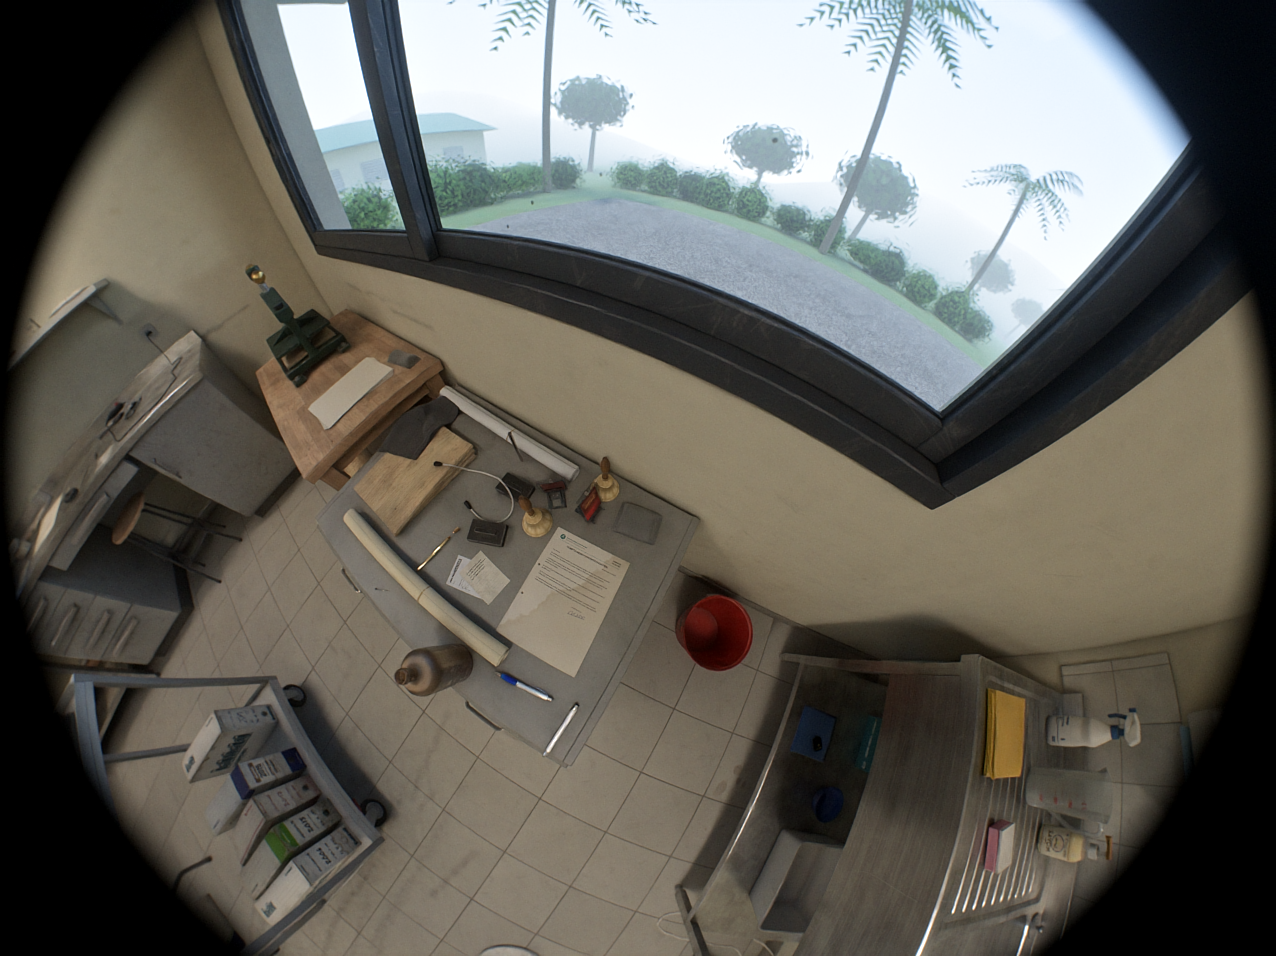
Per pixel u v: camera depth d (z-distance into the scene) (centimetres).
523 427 82.7
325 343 74.4
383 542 54.2
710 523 74.7
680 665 100.6
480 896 33.9
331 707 61.8
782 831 49.3
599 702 46.7
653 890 44.5
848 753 65.6
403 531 59.4
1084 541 16.3
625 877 47.6
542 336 51.1
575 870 47.7
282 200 52.3
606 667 51.0
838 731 71.2
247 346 83.7
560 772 71.1
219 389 56.9
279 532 93.9
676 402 47.6
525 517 62.0
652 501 74.7
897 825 21.6
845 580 61.8
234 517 87.7
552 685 47.4
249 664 54.9
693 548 95.2
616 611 58.1
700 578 116.6
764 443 44.1
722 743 82.7
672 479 67.3
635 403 53.2
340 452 60.7
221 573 69.3
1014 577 29.0
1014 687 26.0
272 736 37.4
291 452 54.2
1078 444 13.3
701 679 97.8
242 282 66.4
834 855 38.8
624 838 57.8
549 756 40.3
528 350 56.7
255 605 70.4
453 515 64.3
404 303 67.9
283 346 61.9
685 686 95.8
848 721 73.2
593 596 59.1
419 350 84.1
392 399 71.8
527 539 64.4
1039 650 33.4
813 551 59.7
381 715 67.5
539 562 61.4
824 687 81.7
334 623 81.5
